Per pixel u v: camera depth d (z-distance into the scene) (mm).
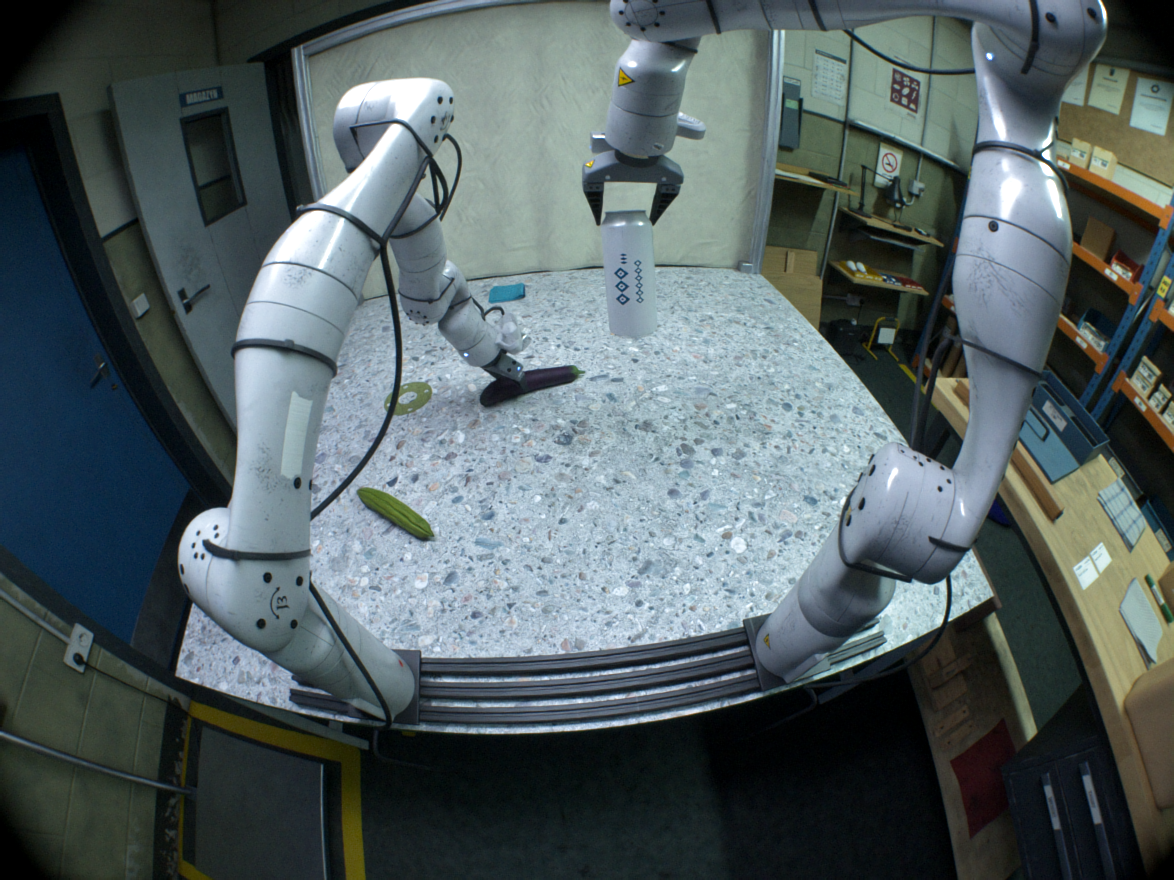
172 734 706
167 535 1144
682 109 964
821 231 1998
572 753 1004
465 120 926
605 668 490
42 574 405
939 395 700
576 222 1228
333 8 791
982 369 189
